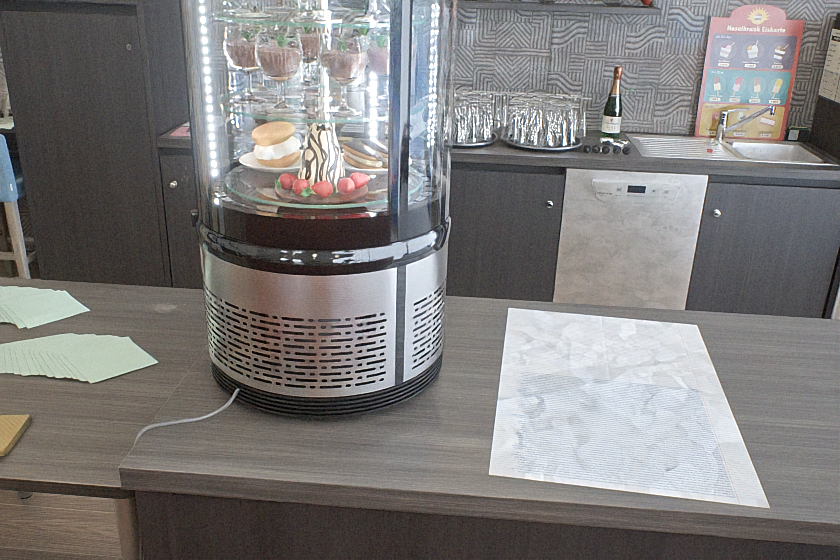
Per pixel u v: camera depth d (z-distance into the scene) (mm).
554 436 1392
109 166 3474
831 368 1661
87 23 3239
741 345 1749
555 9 3438
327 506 1293
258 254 1287
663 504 1227
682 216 3339
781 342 1769
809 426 1448
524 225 3416
